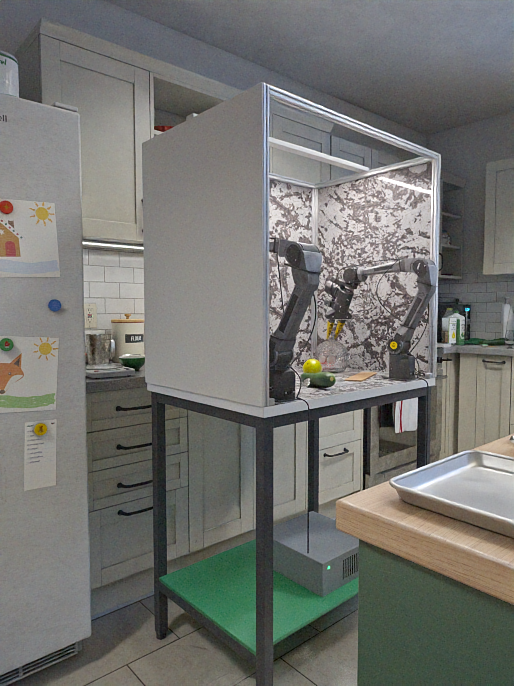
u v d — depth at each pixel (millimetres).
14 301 1419
